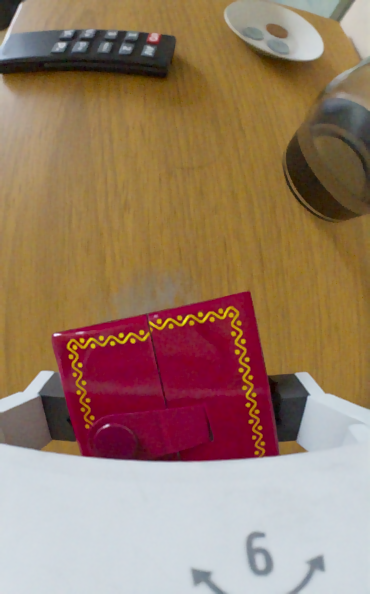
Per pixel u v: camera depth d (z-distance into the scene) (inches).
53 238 7.54
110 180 7.77
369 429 2.24
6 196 7.45
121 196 7.78
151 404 2.88
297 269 8.18
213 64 8.33
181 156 8.01
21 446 2.75
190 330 2.95
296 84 8.63
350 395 8.19
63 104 7.74
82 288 7.56
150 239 7.80
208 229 7.97
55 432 3.15
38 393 3.02
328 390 8.11
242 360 2.92
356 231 8.48
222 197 8.06
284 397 3.04
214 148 8.12
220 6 8.62
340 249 8.37
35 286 7.43
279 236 8.17
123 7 8.17
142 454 2.71
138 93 8.00
